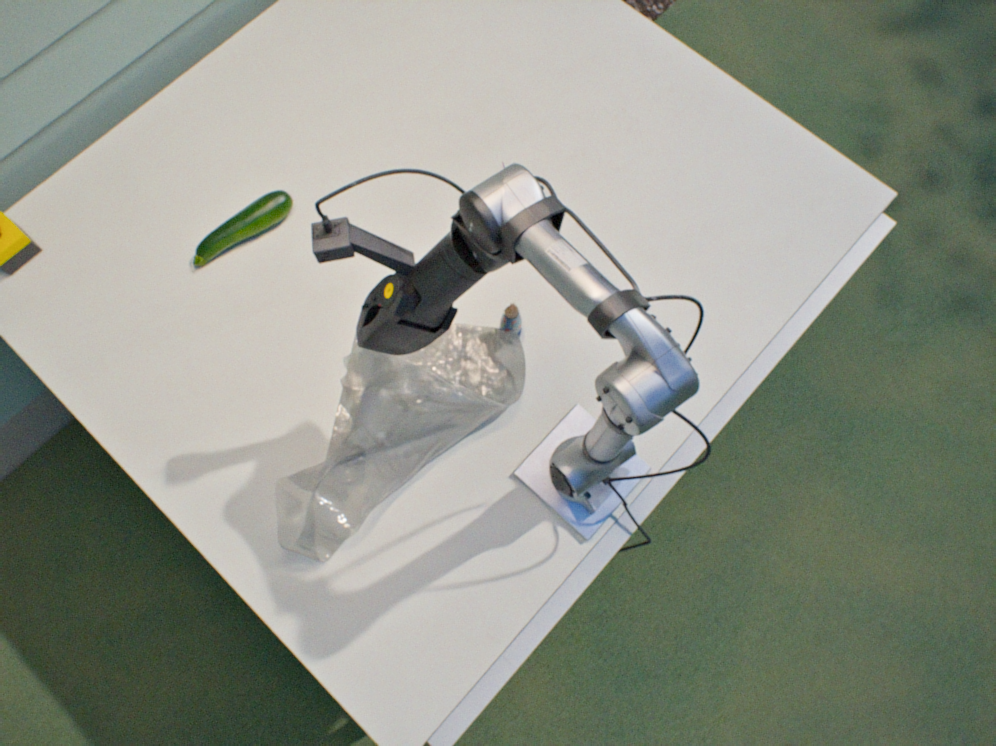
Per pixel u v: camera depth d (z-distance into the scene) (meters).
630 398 0.582
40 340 1.128
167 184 1.217
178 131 1.250
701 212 1.201
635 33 1.317
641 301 0.596
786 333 1.136
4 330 1.134
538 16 1.329
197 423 1.087
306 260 1.172
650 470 1.065
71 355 1.121
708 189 1.214
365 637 0.992
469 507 1.048
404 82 1.282
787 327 1.139
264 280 1.161
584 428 1.072
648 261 1.172
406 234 1.187
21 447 1.733
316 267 1.168
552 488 1.044
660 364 0.584
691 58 1.299
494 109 1.264
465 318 1.141
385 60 1.297
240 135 1.247
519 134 1.248
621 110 1.264
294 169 1.226
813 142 1.244
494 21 1.325
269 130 1.251
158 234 1.187
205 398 1.099
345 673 0.978
